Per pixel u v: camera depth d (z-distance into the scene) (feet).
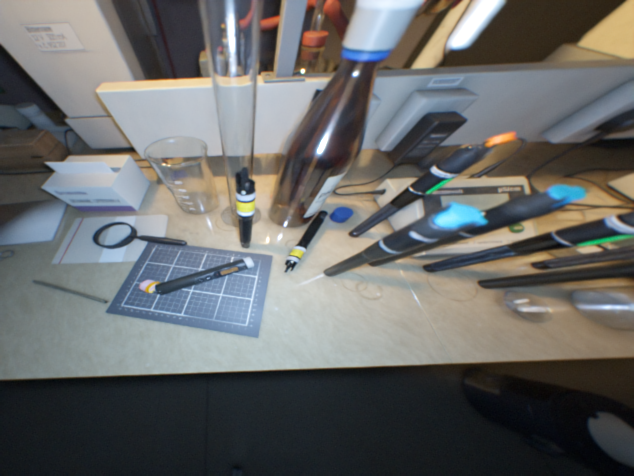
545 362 2.757
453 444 2.334
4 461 2.363
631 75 0.756
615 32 1.254
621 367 2.701
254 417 2.520
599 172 1.187
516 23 3.136
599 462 1.645
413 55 3.542
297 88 0.756
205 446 2.384
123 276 0.891
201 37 3.360
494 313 0.758
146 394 2.684
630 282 0.810
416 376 2.710
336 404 2.569
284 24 0.595
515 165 1.246
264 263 0.895
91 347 0.732
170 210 1.113
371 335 0.728
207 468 2.283
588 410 1.794
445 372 2.726
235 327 0.746
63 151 1.408
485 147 0.462
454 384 2.649
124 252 0.963
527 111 0.885
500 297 0.791
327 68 3.554
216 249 0.945
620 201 1.055
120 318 0.788
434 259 0.894
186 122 0.875
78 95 1.057
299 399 2.608
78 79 0.985
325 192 0.714
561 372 2.689
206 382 2.740
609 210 1.023
